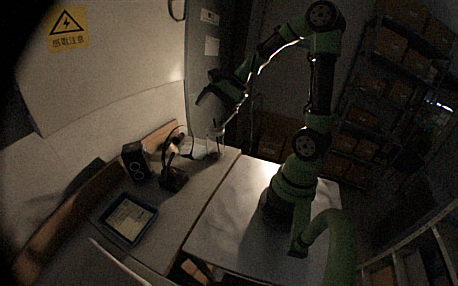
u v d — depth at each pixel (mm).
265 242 420
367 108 1580
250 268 356
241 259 370
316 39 200
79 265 184
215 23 798
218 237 404
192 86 917
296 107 1834
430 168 1636
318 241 446
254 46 1360
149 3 205
